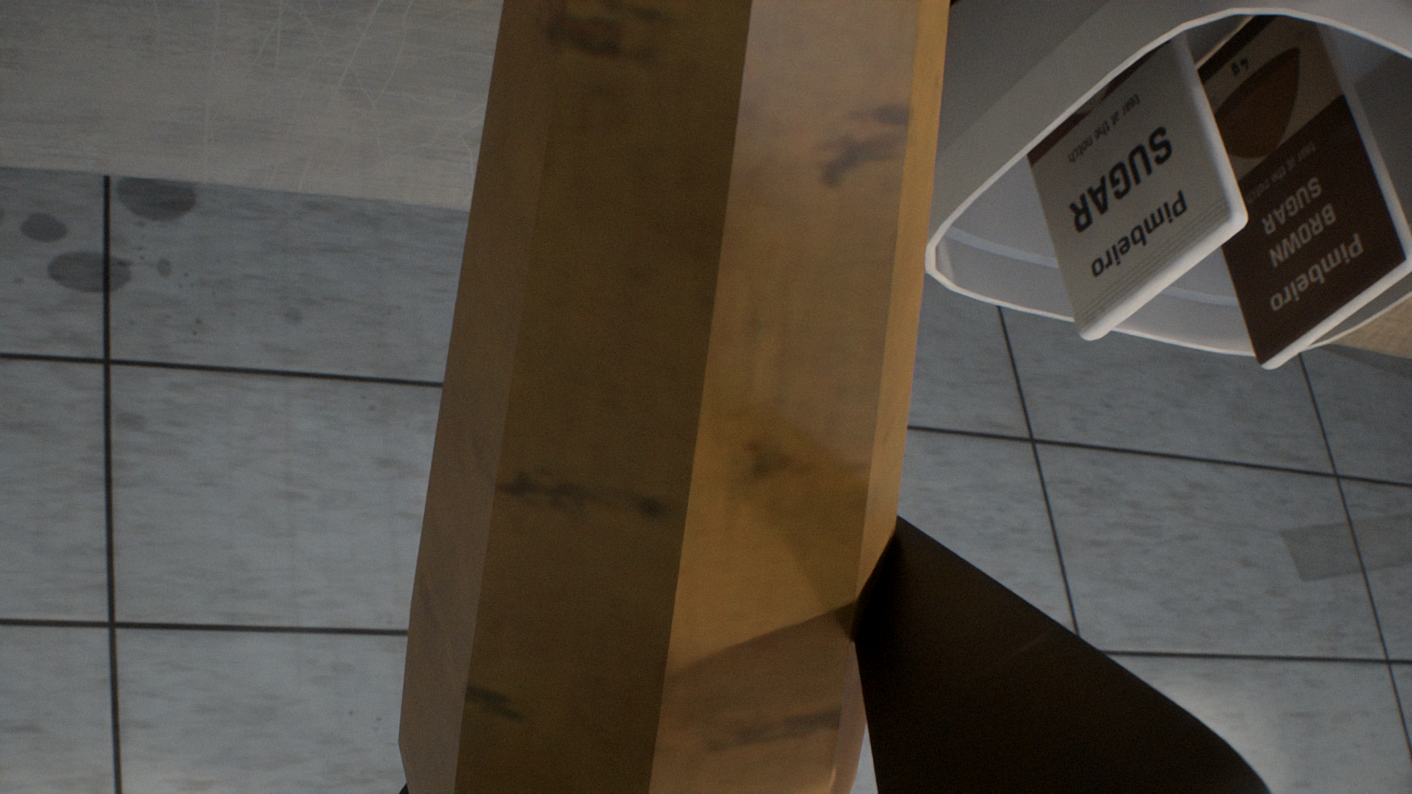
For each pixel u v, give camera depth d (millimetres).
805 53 85
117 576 881
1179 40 265
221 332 954
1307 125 288
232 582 904
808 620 105
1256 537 1210
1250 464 1236
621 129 88
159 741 859
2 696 836
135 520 895
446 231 1035
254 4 280
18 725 834
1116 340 1226
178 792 853
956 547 1095
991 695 93
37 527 874
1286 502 1237
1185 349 1253
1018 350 1182
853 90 87
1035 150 295
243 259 976
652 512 99
